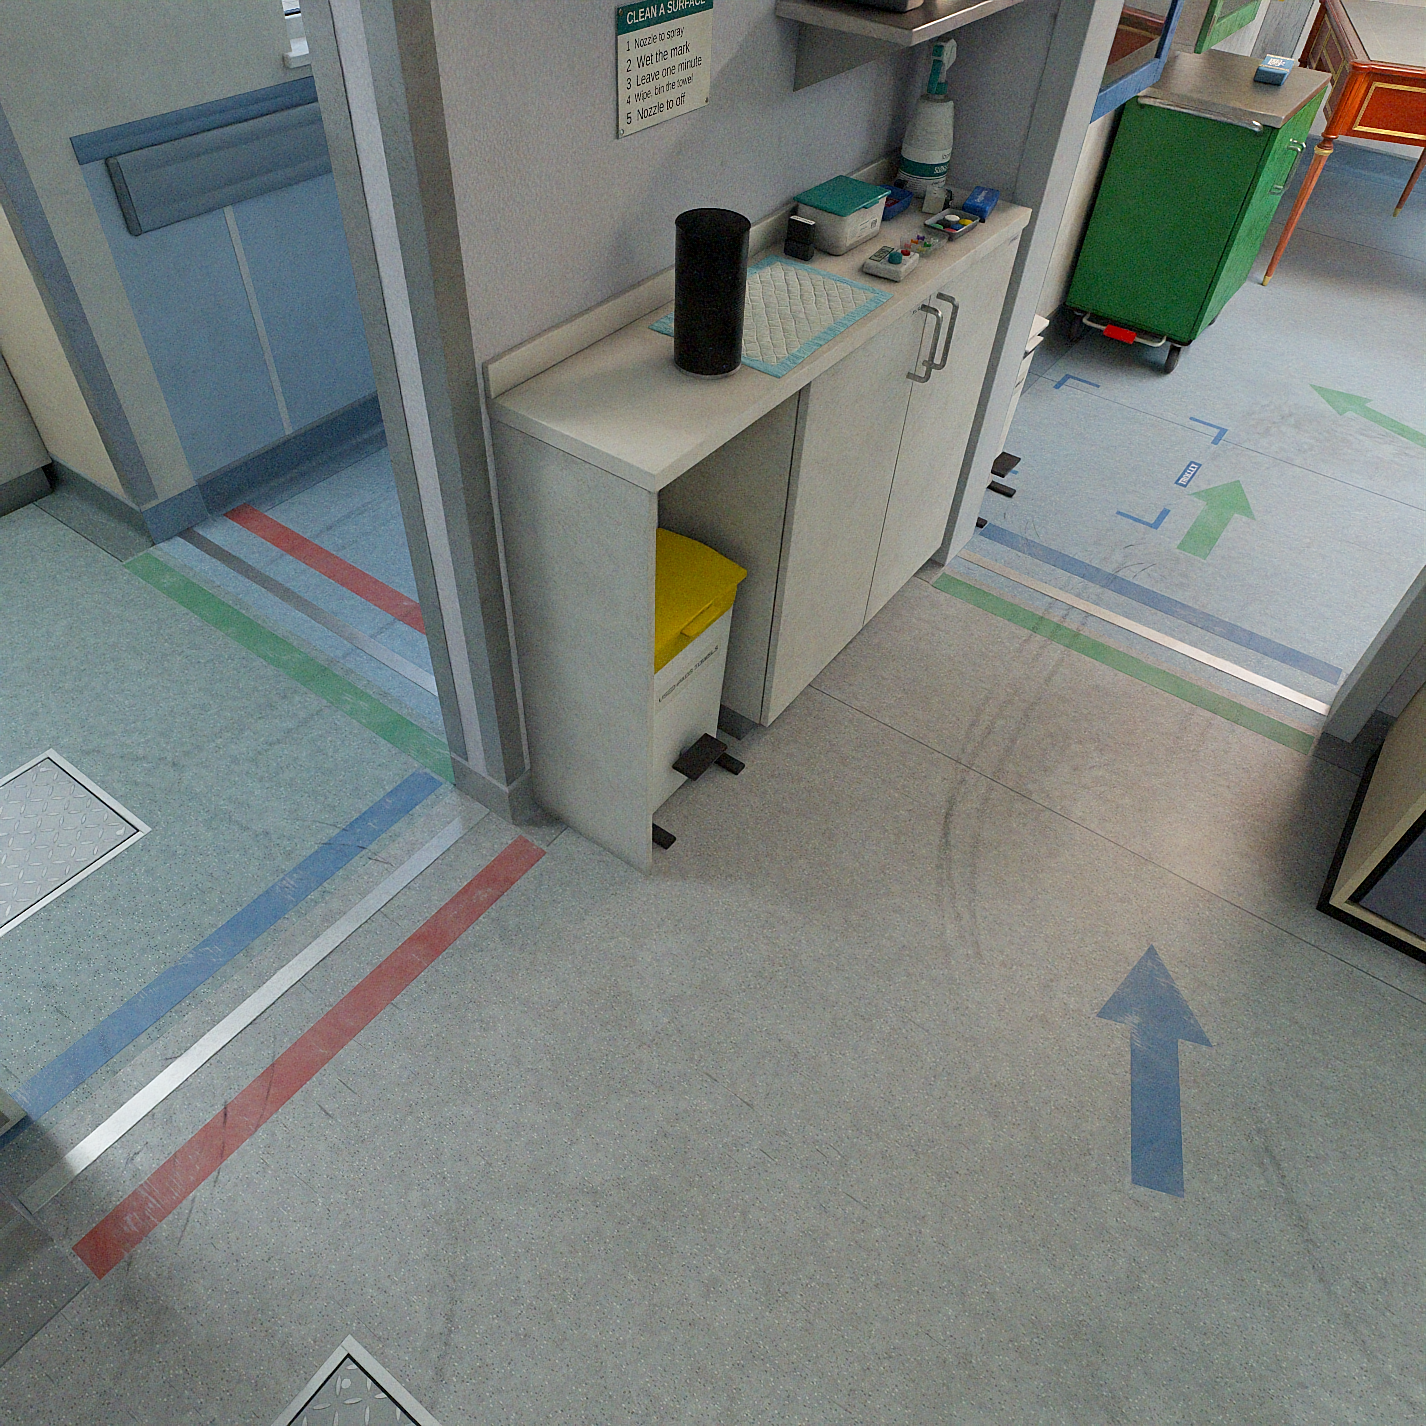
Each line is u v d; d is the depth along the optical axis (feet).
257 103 7.505
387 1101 5.394
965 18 5.167
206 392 8.229
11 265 7.070
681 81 4.786
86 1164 5.096
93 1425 4.377
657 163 4.928
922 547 8.125
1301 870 6.739
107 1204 4.981
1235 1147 5.449
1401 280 13.535
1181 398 11.040
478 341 4.491
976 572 8.762
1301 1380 4.717
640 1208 5.090
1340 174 16.338
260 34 7.323
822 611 6.874
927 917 6.345
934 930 6.283
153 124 6.992
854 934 6.235
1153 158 10.186
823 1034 5.776
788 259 5.865
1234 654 8.194
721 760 7.095
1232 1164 5.386
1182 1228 5.152
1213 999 6.051
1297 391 11.279
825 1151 5.327
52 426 8.317
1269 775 7.309
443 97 3.789
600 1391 4.552
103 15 6.488
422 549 5.365
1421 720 6.449
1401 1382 4.731
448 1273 4.847
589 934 6.144
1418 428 10.847
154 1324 4.644
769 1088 5.545
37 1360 4.528
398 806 6.731
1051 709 7.660
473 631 5.541
